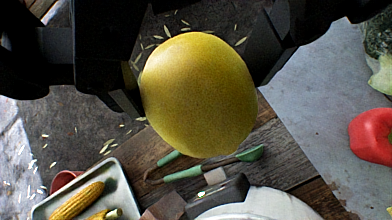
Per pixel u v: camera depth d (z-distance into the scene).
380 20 0.245
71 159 1.675
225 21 1.247
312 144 0.344
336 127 0.333
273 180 0.365
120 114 1.511
